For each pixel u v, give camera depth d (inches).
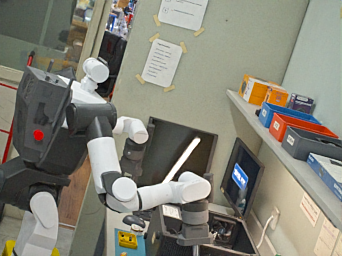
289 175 118.22
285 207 116.04
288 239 110.86
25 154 95.42
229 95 130.29
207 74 134.34
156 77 133.56
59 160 96.86
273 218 118.98
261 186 131.78
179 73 133.84
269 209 123.75
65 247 181.11
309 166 88.96
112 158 88.46
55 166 97.37
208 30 132.24
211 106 135.99
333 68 111.21
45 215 99.47
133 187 86.83
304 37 129.94
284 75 135.97
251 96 125.07
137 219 115.31
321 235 98.56
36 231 100.13
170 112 135.61
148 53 132.38
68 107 90.44
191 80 134.37
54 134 94.62
